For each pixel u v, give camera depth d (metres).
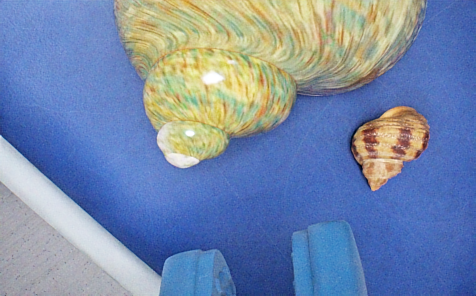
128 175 0.327
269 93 0.262
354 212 0.345
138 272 0.483
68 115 0.318
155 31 0.263
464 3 0.336
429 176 0.348
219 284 0.146
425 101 0.341
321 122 0.335
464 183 0.352
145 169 0.327
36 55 0.312
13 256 1.020
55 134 0.321
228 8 0.250
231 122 0.263
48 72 0.314
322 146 0.337
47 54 0.312
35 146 0.326
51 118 0.319
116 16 0.279
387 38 0.271
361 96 0.336
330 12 0.252
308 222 0.343
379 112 0.339
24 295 1.032
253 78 0.258
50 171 0.334
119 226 0.340
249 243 0.340
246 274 0.343
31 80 0.313
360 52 0.269
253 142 0.332
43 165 0.334
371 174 0.323
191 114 0.260
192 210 0.334
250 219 0.338
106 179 0.328
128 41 0.276
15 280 1.027
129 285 0.483
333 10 0.252
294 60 0.267
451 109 0.344
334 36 0.258
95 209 0.339
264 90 0.260
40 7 0.309
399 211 0.349
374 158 0.321
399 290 0.356
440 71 0.340
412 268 0.355
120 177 0.327
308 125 0.335
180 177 0.330
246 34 0.256
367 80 0.296
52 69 0.314
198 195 0.333
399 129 0.316
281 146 0.335
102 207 0.336
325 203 0.342
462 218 0.355
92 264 1.039
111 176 0.327
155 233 0.336
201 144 0.261
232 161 0.332
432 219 0.352
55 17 0.310
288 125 0.333
